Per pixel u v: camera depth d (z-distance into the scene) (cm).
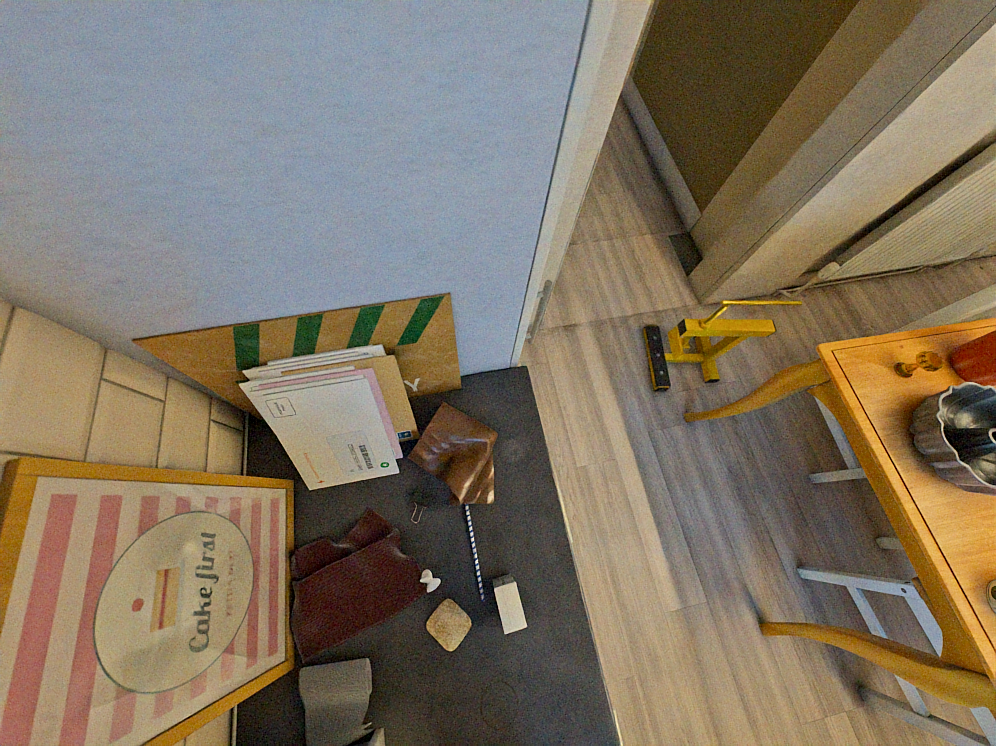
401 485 70.3
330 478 68.4
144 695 39.3
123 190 28.7
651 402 174.5
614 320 190.0
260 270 39.3
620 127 243.8
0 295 35.6
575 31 24.9
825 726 132.2
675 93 206.0
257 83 24.0
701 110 189.8
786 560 151.7
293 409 57.8
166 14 20.3
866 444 95.2
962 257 185.0
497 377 79.1
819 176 126.6
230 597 51.8
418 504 69.2
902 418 96.4
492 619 63.0
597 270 201.0
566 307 191.7
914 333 106.6
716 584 147.5
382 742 55.4
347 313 48.9
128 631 39.2
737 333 151.8
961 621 81.0
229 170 28.9
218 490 53.9
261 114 25.7
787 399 177.8
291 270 40.3
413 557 65.1
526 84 27.4
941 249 172.1
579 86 28.5
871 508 160.6
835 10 125.5
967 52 89.6
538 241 44.3
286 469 70.6
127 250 33.8
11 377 35.6
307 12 21.4
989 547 85.6
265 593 57.8
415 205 35.5
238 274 39.2
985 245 177.8
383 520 67.8
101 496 39.7
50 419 38.3
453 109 28.0
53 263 33.5
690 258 207.0
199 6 20.3
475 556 65.8
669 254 207.0
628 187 224.4
